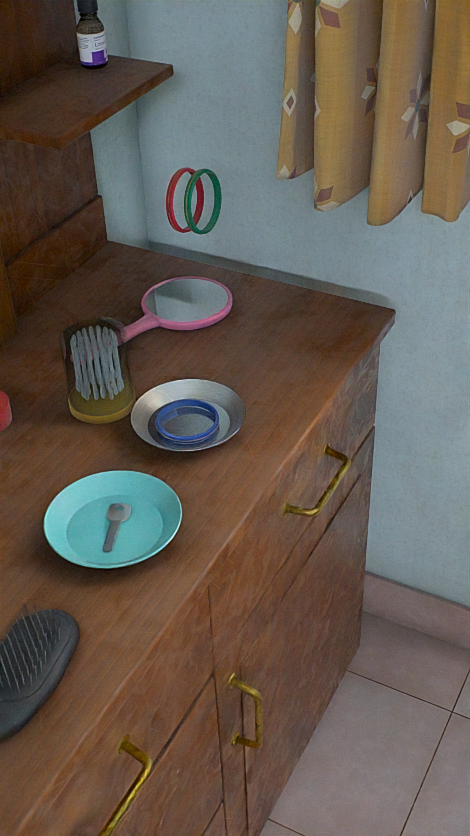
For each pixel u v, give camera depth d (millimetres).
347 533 1373
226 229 1493
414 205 1323
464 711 1662
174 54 1363
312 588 1292
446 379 1459
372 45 1151
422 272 1375
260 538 1066
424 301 1401
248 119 1367
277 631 1205
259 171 1407
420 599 1742
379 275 1411
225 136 1400
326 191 1199
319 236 1421
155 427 1091
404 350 1465
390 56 1065
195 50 1345
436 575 1703
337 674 1551
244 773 1254
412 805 1536
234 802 1249
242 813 1295
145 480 1006
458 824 1510
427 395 1492
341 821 1520
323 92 1124
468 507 1581
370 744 1620
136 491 1006
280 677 1271
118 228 1490
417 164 1198
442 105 1091
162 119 1434
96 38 1166
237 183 1436
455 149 1105
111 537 959
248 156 1401
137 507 994
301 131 1228
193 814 1118
